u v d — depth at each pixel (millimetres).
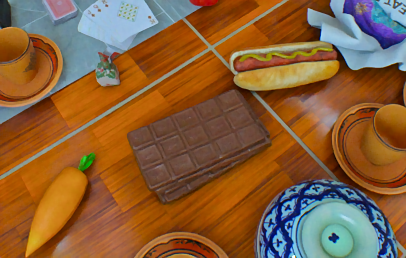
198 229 509
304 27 692
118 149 574
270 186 538
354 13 640
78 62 660
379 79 629
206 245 481
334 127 566
